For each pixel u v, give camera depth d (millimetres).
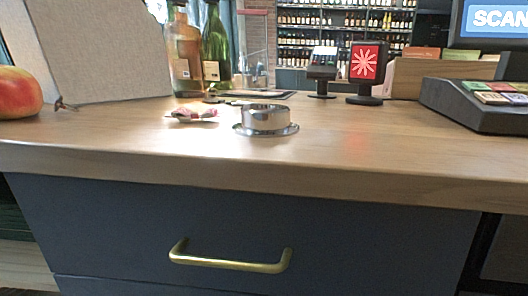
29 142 283
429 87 648
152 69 601
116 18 516
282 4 5177
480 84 483
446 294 338
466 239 303
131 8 539
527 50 563
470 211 288
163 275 374
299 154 286
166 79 638
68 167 289
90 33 481
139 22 557
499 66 619
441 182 255
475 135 408
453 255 313
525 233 298
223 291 377
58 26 440
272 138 340
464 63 786
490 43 550
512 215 290
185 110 405
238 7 5241
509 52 587
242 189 279
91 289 399
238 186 278
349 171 260
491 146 352
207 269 361
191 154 272
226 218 323
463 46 561
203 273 365
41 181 327
